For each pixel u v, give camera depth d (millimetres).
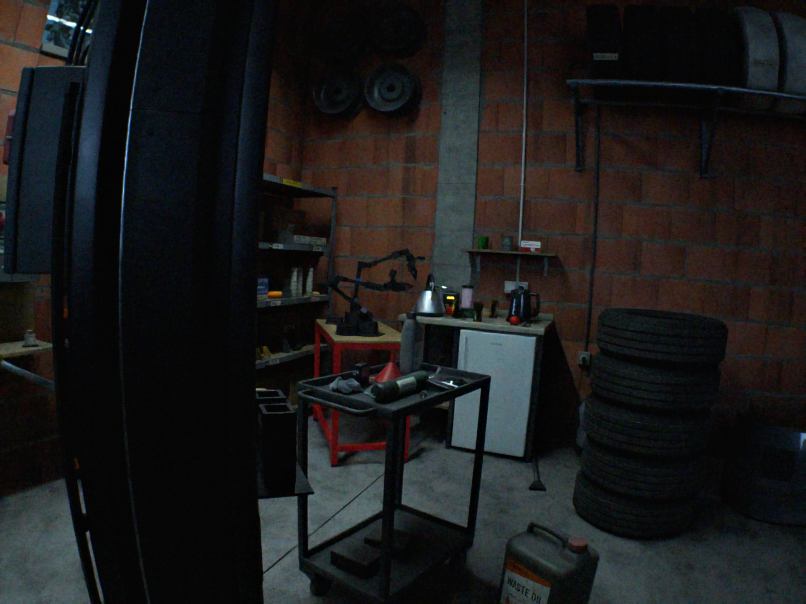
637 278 3310
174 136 629
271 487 866
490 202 3673
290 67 3920
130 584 777
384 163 3970
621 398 2155
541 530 1700
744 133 2924
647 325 2073
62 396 584
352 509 2431
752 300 3000
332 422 2908
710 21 2397
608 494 2221
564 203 3467
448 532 1943
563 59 3370
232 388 687
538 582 1496
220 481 833
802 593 1485
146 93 605
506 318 3322
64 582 1496
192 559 698
